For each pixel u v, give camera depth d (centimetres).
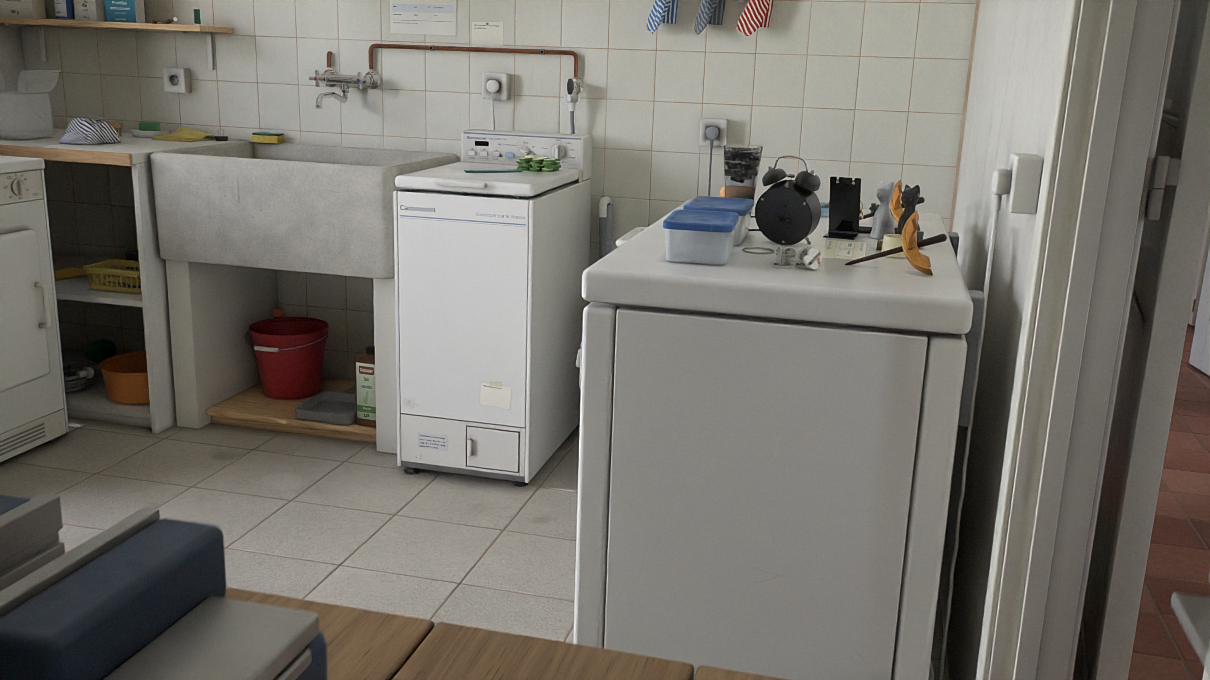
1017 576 156.7
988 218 224.0
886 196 211.6
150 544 43.2
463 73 347.4
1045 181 145.6
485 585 249.7
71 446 326.6
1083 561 153.8
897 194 225.0
